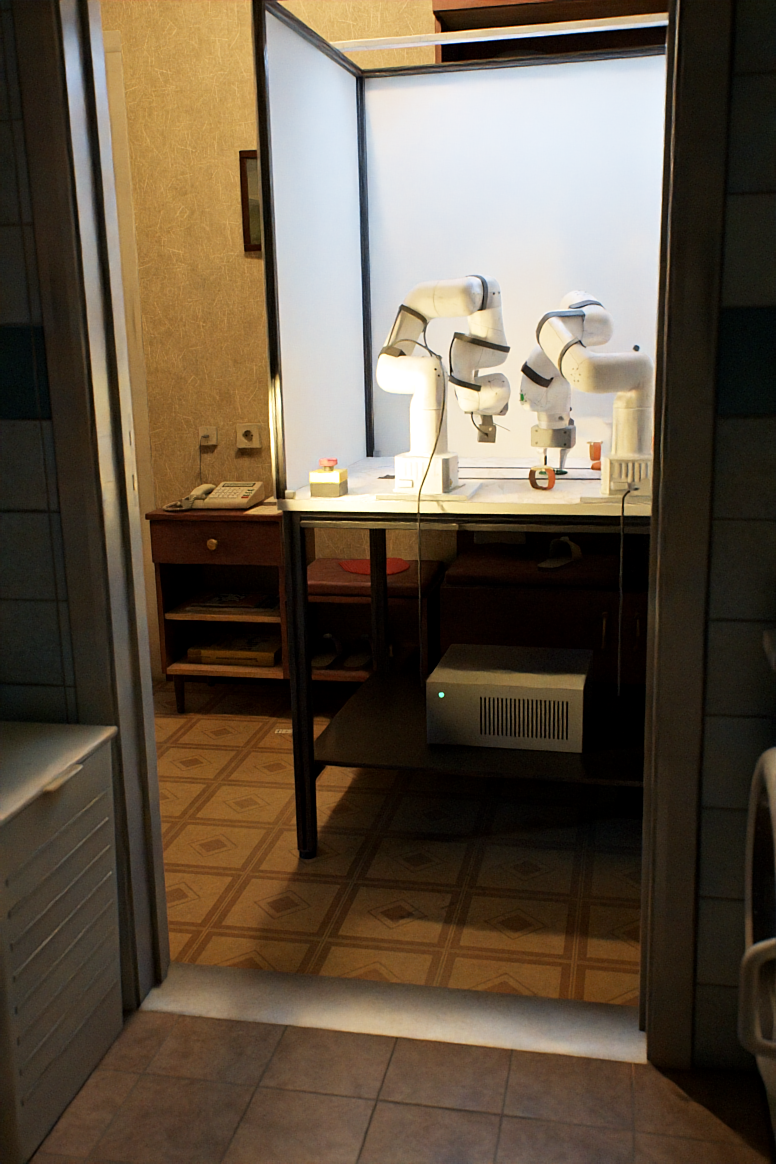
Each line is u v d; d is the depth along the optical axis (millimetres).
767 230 1624
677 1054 1923
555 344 2408
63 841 1804
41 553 1963
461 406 2666
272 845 2772
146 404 3859
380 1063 1956
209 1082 1920
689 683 1781
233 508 3566
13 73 1791
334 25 3487
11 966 1668
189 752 3387
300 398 2651
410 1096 1872
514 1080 1906
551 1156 1735
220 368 3793
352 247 3041
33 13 1758
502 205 3027
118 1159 1752
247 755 3352
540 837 2781
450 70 2966
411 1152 1749
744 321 1656
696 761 1806
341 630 3903
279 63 2452
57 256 1835
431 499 2439
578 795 3019
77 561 1946
